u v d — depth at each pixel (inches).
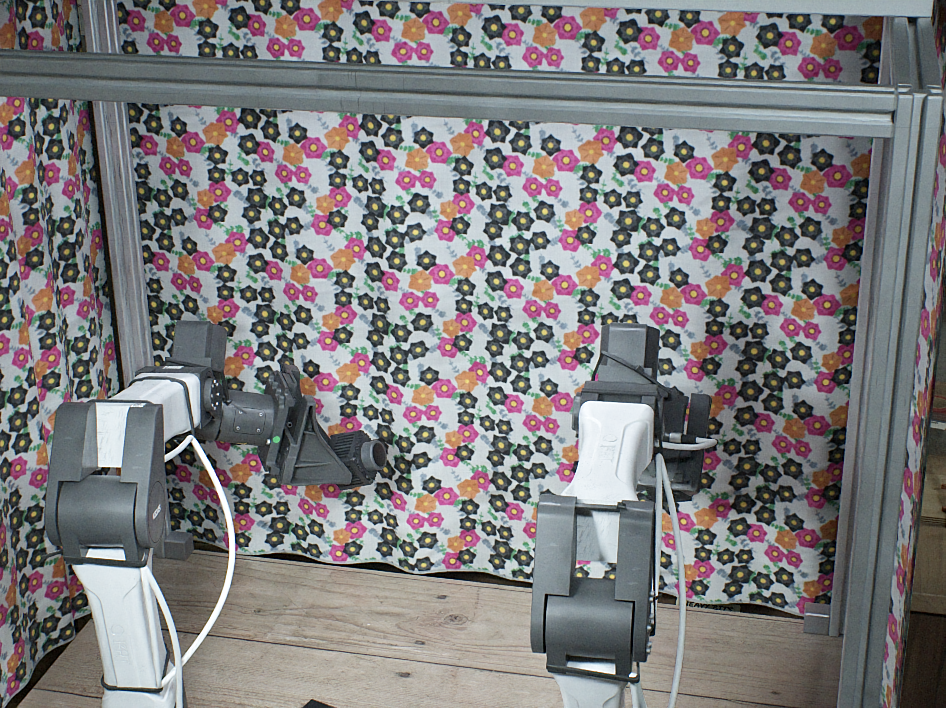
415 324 72.70
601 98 41.81
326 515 77.79
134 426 53.31
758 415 70.89
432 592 76.16
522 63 66.79
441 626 73.40
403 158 69.62
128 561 53.07
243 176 72.08
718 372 70.15
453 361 73.44
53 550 70.63
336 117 69.90
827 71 63.75
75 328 71.68
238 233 73.18
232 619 74.20
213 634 73.05
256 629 73.39
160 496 54.12
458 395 74.11
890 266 41.69
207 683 69.46
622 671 47.94
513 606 74.90
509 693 68.45
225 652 71.67
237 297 74.39
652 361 58.46
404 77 42.82
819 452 70.30
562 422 72.88
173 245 74.31
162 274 75.20
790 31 63.74
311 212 71.67
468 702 67.89
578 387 72.11
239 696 68.53
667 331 70.28
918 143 40.52
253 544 79.47
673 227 68.21
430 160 69.70
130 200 72.69
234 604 75.41
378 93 43.46
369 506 77.64
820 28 63.20
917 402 51.37
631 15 64.99
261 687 69.13
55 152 68.42
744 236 67.63
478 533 77.00
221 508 79.27
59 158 68.66
